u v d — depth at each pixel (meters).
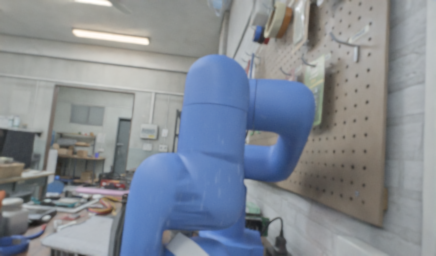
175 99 4.309
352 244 0.335
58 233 0.528
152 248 0.206
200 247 0.241
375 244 0.329
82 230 0.553
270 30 0.664
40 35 4.003
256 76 1.052
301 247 0.537
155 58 4.257
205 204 0.219
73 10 3.141
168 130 4.259
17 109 4.081
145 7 2.925
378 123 0.318
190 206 0.216
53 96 4.138
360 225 0.361
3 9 3.279
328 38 0.468
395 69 0.324
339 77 0.418
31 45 4.103
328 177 0.422
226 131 0.233
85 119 6.862
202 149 0.229
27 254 0.493
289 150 0.375
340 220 0.410
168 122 4.269
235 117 0.239
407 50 0.308
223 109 0.234
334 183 0.402
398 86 0.316
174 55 4.289
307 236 0.516
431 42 0.266
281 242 0.538
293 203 0.601
